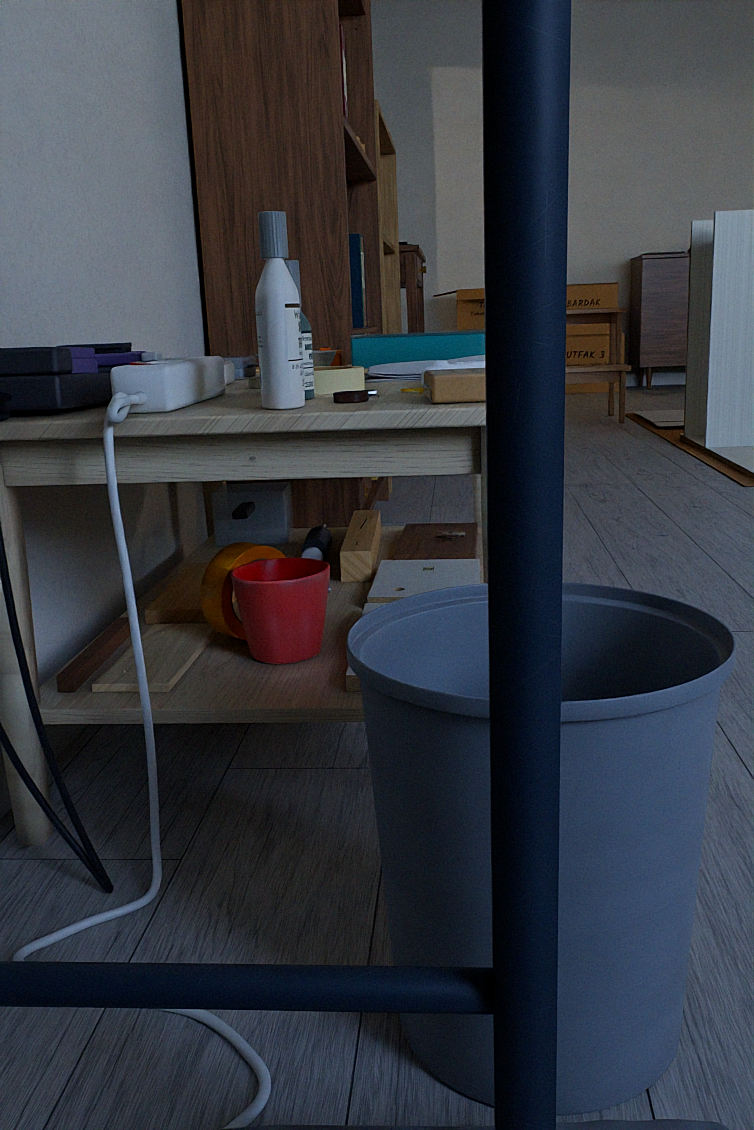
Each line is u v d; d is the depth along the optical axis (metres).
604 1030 0.606
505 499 0.332
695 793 0.597
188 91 1.861
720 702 1.263
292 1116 0.633
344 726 1.234
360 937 0.812
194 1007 0.417
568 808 0.556
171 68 1.753
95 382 0.967
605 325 5.976
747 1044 0.680
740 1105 0.629
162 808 1.043
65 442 0.882
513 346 0.316
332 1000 0.409
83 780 1.116
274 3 1.760
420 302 4.554
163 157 1.693
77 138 1.310
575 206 6.245
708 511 2.435
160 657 1.062
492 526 0.336
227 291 1.886
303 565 1.109
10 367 0.875
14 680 0.934
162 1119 0.636
